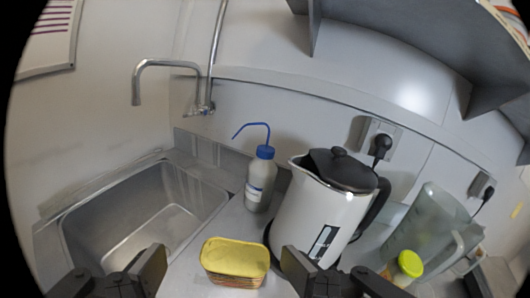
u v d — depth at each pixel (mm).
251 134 443
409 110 283
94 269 135
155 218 449
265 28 319
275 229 244
